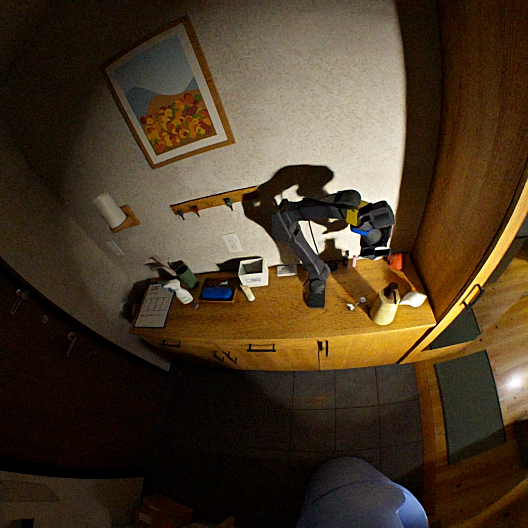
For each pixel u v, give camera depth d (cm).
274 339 85.2
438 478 61.2
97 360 111.4
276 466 104.3
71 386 88.8
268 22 37.1
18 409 53.9
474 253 44.8
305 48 41.7
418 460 76.6
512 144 22.2
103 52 41.5
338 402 123.6
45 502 30.2
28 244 74.0
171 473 110.5
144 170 76.7
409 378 116.4
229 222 93.4
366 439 100.3
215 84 52.2
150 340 117.4
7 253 62.9
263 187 78.6
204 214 91.4
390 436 95.7
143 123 60.8
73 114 57.2
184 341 107.0
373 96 48.3
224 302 103.6
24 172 69.5
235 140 65.8
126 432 114.1
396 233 85.6
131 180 80.6
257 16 36.0
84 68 44.4
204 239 102.9
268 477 99.8
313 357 105.3
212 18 36.7
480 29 14.3
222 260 113.3
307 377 142.5
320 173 71.2
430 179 63.6
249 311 97.7
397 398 110.9
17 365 62.3
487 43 15.0
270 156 69.0
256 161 71.0
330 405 123.9
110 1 28.0
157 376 161.1
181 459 118.2
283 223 68.6
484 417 71.6
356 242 93.1
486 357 97.1
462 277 51.7
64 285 92.5
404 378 117.9
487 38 14.2
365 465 71.6
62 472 55.0
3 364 55.2
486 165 33.1
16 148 62.6
